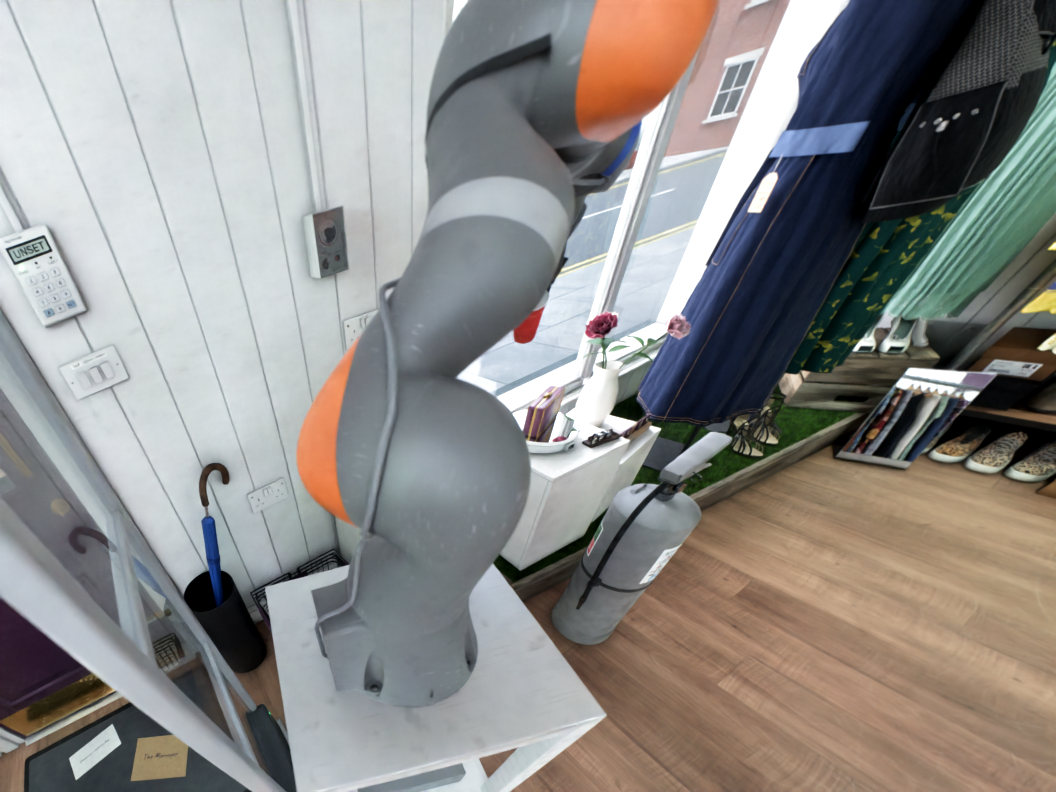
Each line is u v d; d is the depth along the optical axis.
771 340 1.095
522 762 0.663
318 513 1.483
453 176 0.295
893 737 0.864
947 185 0.724
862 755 0.859
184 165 0.707
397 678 0.514
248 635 1.403
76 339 0.811
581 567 1.146
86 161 0.644
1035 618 0.944
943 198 0.752
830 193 0.863
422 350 0.327
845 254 0.949
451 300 0.300
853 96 0.746
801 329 1.083
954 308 1.226
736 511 1.480
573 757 1.044
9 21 0.511
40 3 0.513
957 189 0.722
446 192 0.300
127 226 0.729
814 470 1.521
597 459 1.105
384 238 0.960
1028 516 1.142
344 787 0.494
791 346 1.118
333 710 0.564
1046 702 0.820
